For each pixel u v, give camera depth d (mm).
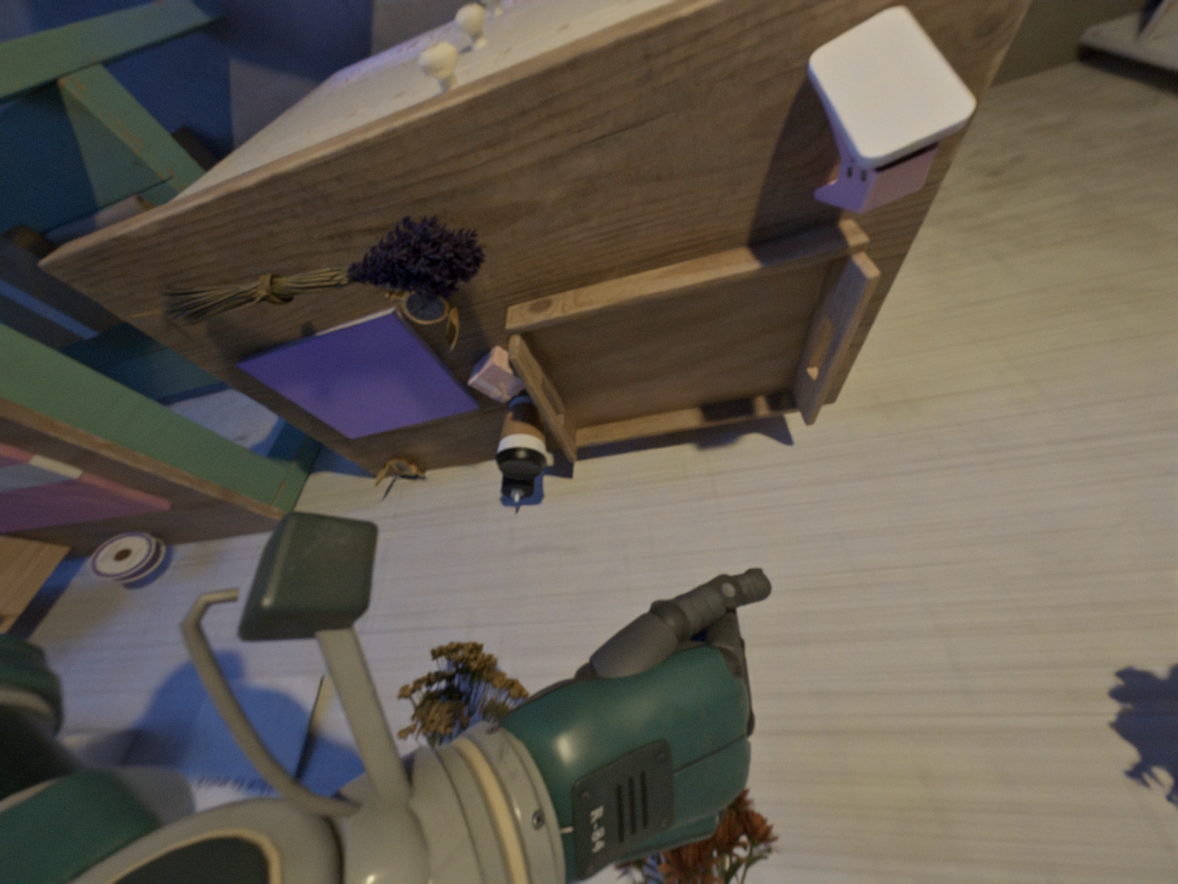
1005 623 369
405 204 304
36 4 730
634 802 128
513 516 584
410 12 750
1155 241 548
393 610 551
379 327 395
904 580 409
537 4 521
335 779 451
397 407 509
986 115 815
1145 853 280
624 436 537
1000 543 404
